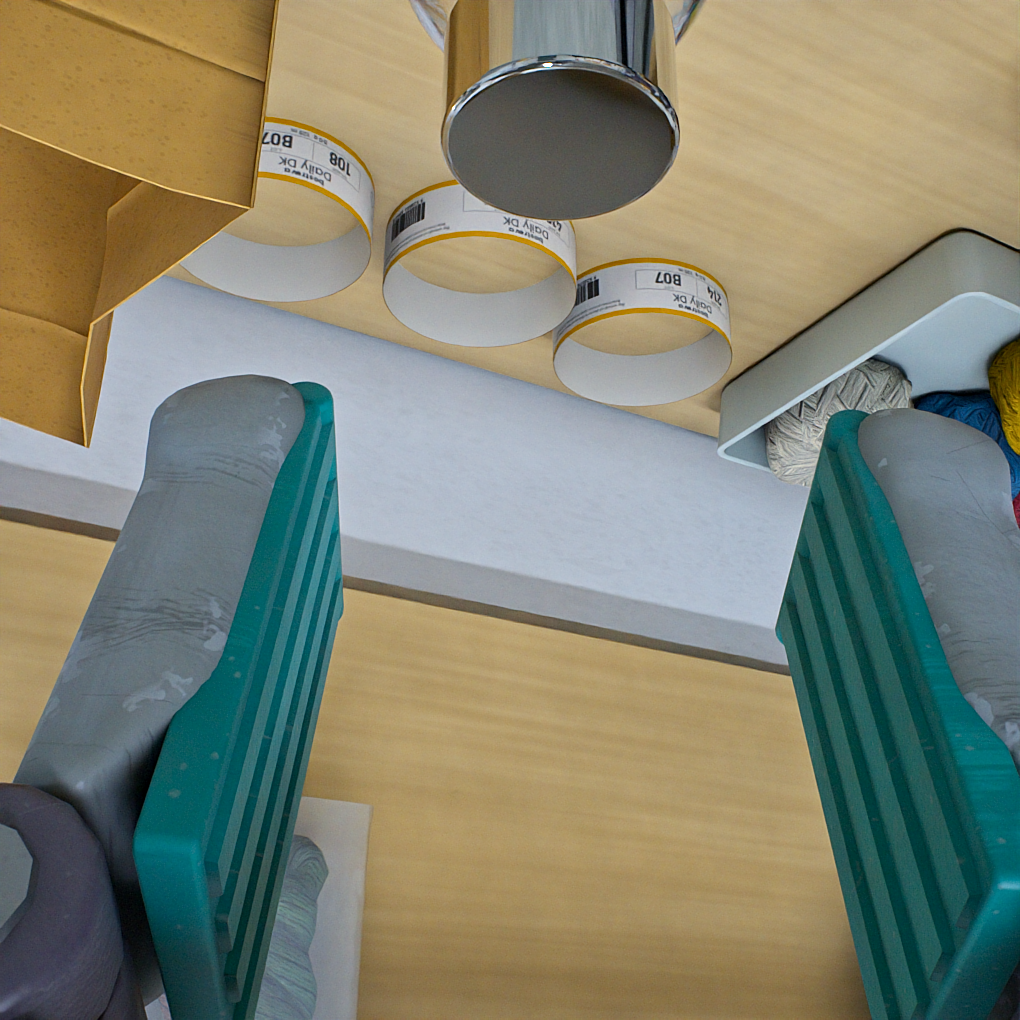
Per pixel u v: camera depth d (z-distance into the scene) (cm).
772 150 59.0
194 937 7.2
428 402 74.2
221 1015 7.8
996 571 8.7
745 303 70.1
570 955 63.4
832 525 9.8
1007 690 7.7
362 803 61.0
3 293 34.6
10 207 35.7
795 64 54.1
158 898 7.0
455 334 68.0
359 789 61.2
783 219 63.5
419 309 67.4
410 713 64.1
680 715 72.4
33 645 56.2
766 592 81.8
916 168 60.0
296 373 70.5
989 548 8.9
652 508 79.7
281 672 8.7
